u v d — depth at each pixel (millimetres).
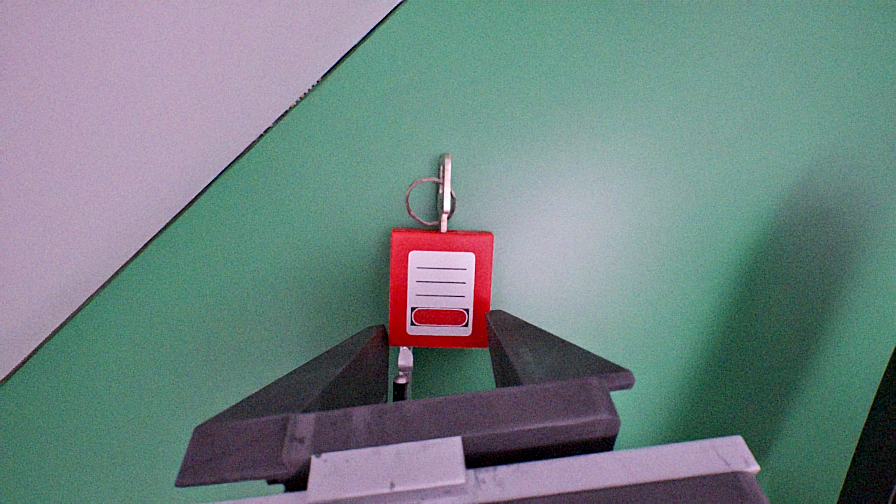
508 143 183
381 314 187
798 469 202
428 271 166
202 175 169
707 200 189
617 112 184
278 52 139
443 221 169
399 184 183
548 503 63
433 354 190
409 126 181
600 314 191
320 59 164
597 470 66
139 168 133
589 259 189
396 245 165
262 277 184
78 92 93
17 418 185
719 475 64
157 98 113
